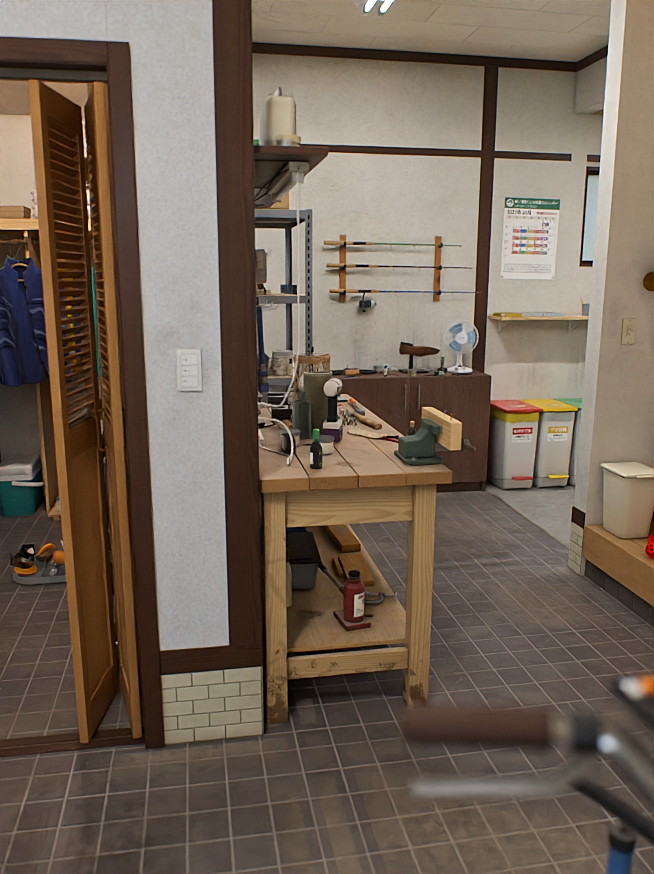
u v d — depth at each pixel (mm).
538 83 4943
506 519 4492
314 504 2296
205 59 1901
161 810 2018
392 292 5031
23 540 4115
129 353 2015
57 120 2000
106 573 2460
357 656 2439
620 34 3111
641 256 3322
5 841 1897
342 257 4951
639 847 1880
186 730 2306
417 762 2224
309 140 4764
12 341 4114
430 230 5032
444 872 1805
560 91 4981
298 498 2282
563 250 5231
